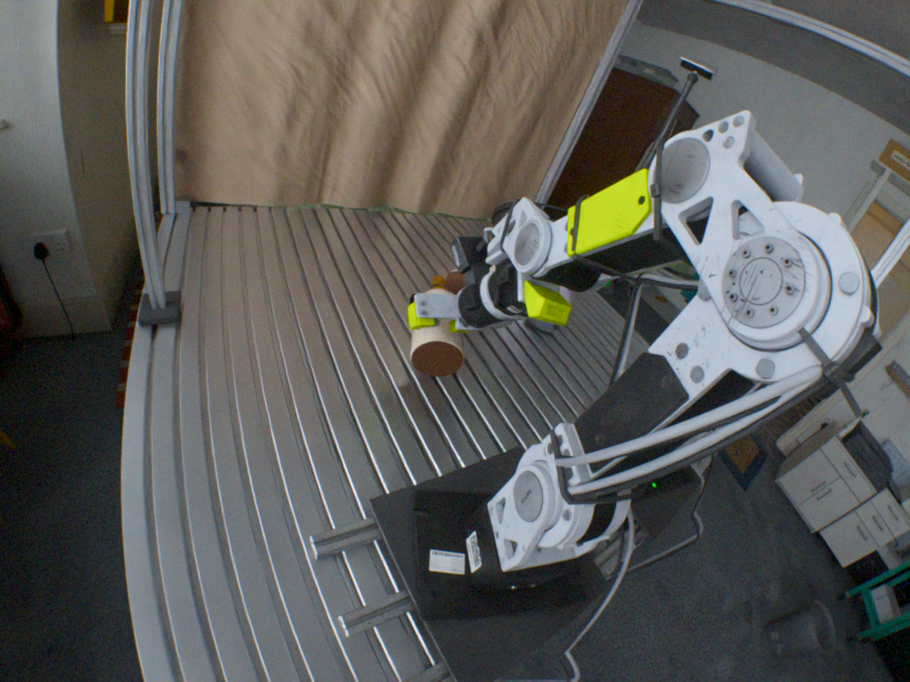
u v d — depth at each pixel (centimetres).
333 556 29.1
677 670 81.8
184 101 48.8
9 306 73.1
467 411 48.6
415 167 85.3
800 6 98.4
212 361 39.5
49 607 42.7
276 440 35.7
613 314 91.0
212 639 20.3
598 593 31.1
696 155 13.6
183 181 59.3
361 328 53.6
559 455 20.9
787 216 10.4
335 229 75.7
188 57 43.6
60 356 89.5
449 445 44.0
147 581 20.4
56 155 62.0
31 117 50.7
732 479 170.3
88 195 83.8
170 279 46.1
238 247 57.6
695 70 58.7
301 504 31.7
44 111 52.3
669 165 15.3
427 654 25.0
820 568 132.4
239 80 51.4
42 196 65.9
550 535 22.0
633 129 259.0
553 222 27.9
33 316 83.6
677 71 255.5
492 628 26.1
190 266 49.8
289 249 62.3
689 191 14.1
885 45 70.8
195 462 30.1
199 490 28.3
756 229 11.8
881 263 36.8
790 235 9.6
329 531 29.1
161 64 39.1
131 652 47.3
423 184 88.5
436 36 63.2
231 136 58.2
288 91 56.8
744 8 45.3
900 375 127.1
